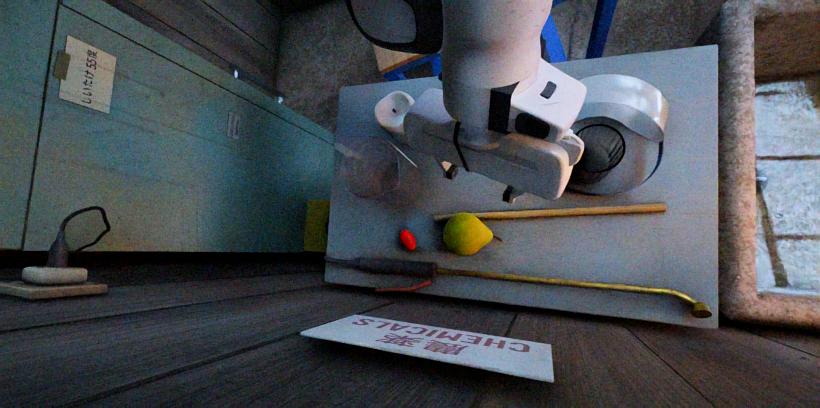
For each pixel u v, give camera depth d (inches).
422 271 24.75
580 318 23.02
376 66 67.93
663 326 22.84
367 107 28.85
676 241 20.50
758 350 17.91
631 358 14.39
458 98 13.34
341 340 11.81
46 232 26.16
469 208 25.04
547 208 23.19
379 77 67.44
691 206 20.40
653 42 51.42
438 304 25.39
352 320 14.74
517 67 11.97
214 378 9.40
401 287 25.69
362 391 9.63
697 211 20.28
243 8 68.32
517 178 16.29
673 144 21.01
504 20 10.46
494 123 13.39
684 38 50.07
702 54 20.91
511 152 15.31
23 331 12.81
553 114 12.55
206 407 8.22
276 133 47.98
